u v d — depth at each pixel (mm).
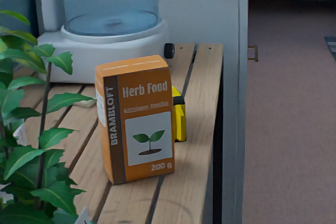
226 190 1215
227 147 1168
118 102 540
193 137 668
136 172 578
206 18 1054
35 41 506
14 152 236
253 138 1965
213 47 984
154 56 570
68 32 829
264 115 2136
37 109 766
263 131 2012
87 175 597
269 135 1980
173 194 556
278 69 2595
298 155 1835
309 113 2134
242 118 1136
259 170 1760
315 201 1578
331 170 1732
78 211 534
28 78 316
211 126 694
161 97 554
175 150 640
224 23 1053
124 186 573
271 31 3177
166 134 573
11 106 280
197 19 1057
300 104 2216
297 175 1718
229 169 1190
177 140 657
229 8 1039
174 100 639
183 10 1054
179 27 1070
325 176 1701
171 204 539
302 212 1532
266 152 1866
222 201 1229
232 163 1183
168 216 521
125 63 554
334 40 2975
